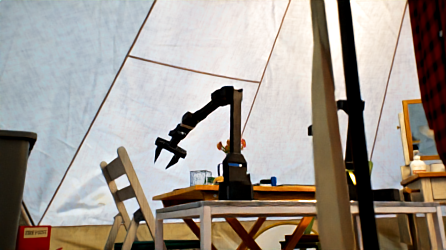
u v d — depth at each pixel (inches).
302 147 109.07
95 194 97.56
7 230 55.21
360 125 27.89
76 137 87.49
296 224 126.52
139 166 96.87
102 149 90.52
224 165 60.51
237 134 62.42
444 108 29.43
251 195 53.55
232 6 81.43
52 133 87.63
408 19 92.67
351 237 24.63
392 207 61.65
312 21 28.57
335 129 24.11
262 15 85.55
